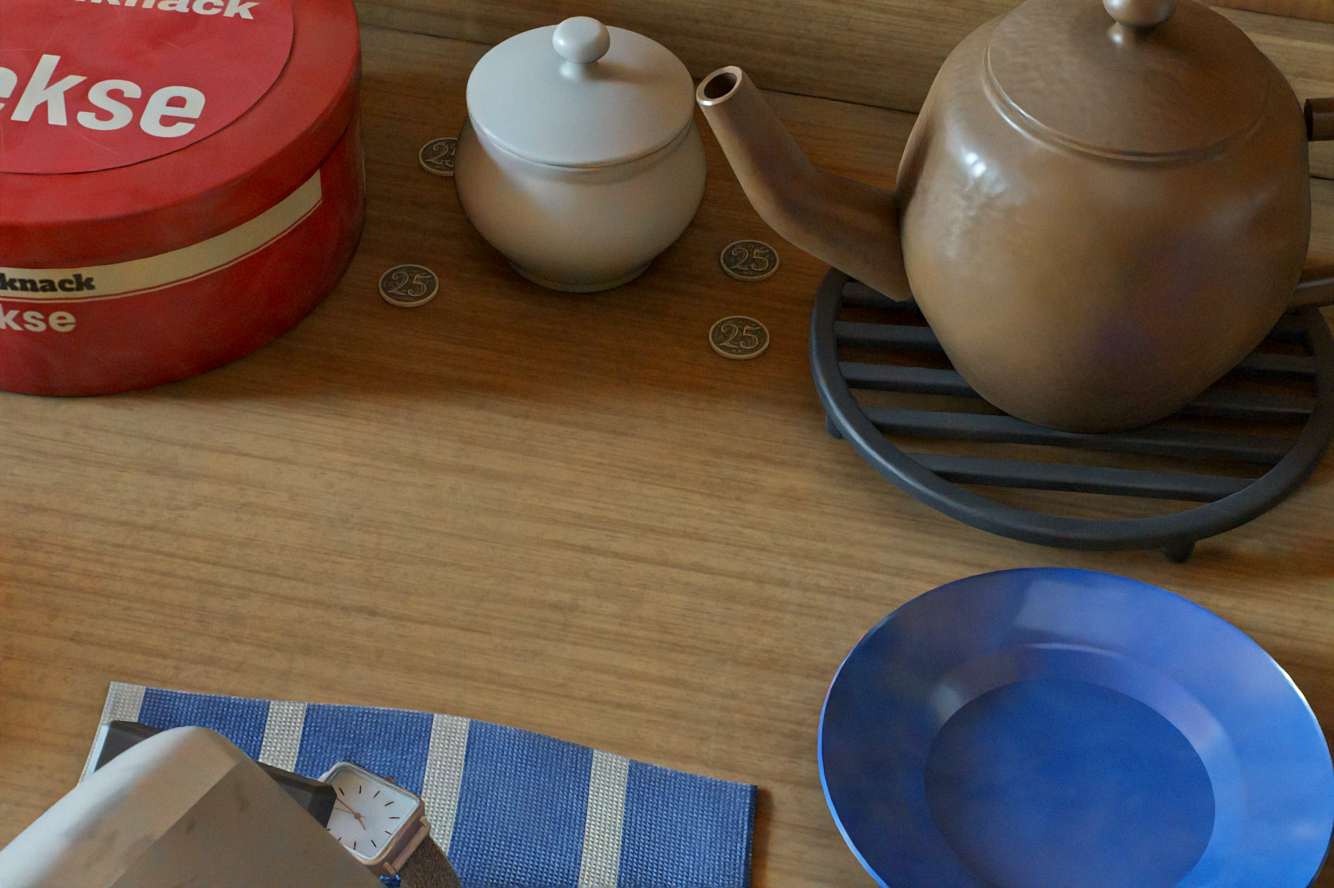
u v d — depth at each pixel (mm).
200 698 791
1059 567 843
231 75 881
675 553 842
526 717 792
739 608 826
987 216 798
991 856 755
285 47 893
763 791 775
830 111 1008
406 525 846
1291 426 893
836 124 1002
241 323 887
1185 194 782
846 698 778
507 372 899
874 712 778
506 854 755
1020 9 826
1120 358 806
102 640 808
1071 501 864
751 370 904
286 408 883
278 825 308
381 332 911
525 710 794
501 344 909
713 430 882
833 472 870
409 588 827
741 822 765
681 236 953
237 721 785
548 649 811
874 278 849
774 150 819
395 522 847
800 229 837
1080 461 878
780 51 1001
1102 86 789
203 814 298
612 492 860
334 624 816
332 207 901
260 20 903
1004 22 822
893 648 794
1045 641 805
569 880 749
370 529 845
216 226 851
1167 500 866
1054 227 786
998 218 795
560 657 809
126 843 288
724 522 852
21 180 839
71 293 850
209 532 841
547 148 876
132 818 291
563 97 886
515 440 876
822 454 876
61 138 854
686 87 902
